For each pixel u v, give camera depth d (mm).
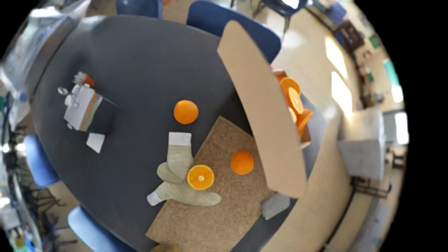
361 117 691
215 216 370
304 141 327
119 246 392
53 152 380
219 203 371
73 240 995
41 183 317
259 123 154
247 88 152
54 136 382
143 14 478
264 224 371
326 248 952
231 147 377
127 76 389
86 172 377
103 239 368
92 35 401
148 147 380
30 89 339
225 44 151
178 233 367
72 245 1063
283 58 1155
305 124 298
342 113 1135
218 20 392
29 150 330
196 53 391
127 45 394
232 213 370
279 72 314
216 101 385
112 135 382
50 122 385
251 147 377
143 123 383
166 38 394
